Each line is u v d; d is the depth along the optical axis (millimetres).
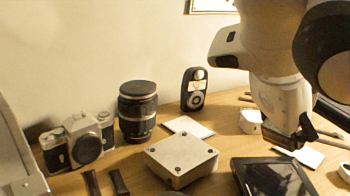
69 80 497
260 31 292
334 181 601
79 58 485
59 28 429
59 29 430
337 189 584
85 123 449
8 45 400
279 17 265
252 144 640
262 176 516
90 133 462
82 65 498
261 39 300
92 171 483
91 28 465
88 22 455
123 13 489
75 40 459
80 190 450
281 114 416
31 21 401
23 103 458
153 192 482
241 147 624
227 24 682
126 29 516
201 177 532
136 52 567
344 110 874
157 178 508
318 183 585
